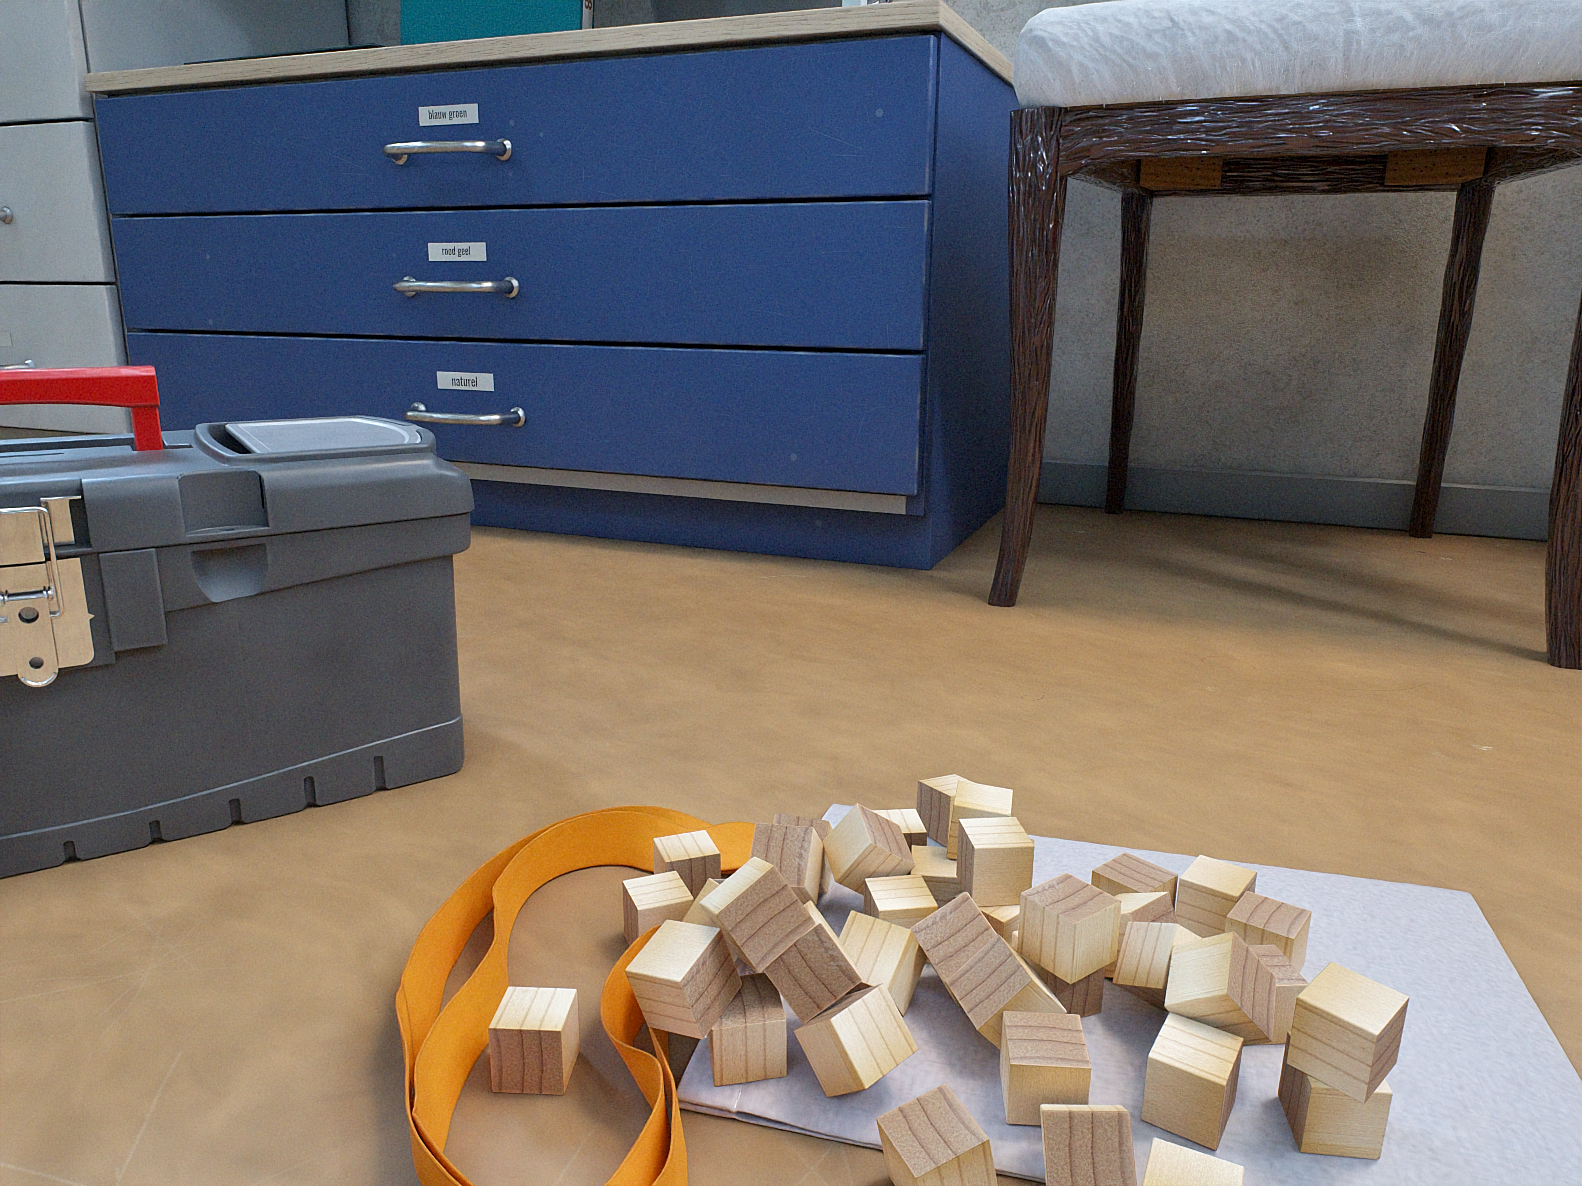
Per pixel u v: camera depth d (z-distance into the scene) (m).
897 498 1.071
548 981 0.450
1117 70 0.849
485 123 1.123
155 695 0.541
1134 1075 0.385
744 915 0.376
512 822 0.583
